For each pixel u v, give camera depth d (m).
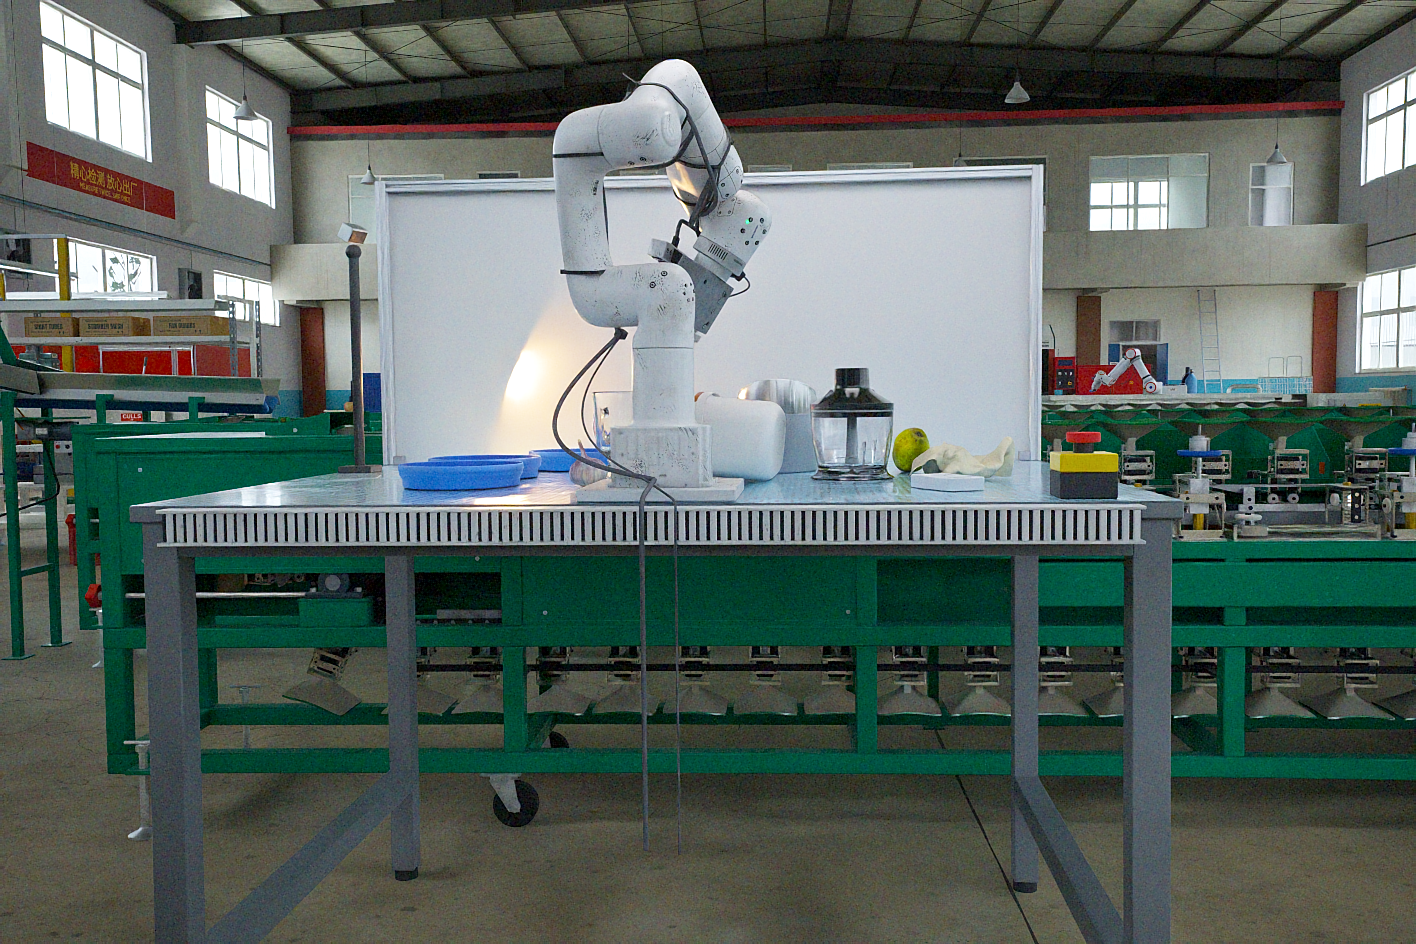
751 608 2.784
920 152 31.100
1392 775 2.732
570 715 3.239
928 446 2.071
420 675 3.015
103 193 23.110
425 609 3.241
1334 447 3.572
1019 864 2.447
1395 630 2.713
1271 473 2.892
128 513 2.842
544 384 2.517
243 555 1.604
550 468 2.240
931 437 2.464
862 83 35.710
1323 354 30.815
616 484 1.583
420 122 36.407
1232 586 2.712
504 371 2.522
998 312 2.440
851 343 2.465
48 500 4.927
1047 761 2.767
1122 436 2.936
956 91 35.594
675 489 1.559
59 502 8.243
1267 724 3.151
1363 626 2.719
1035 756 2.432
